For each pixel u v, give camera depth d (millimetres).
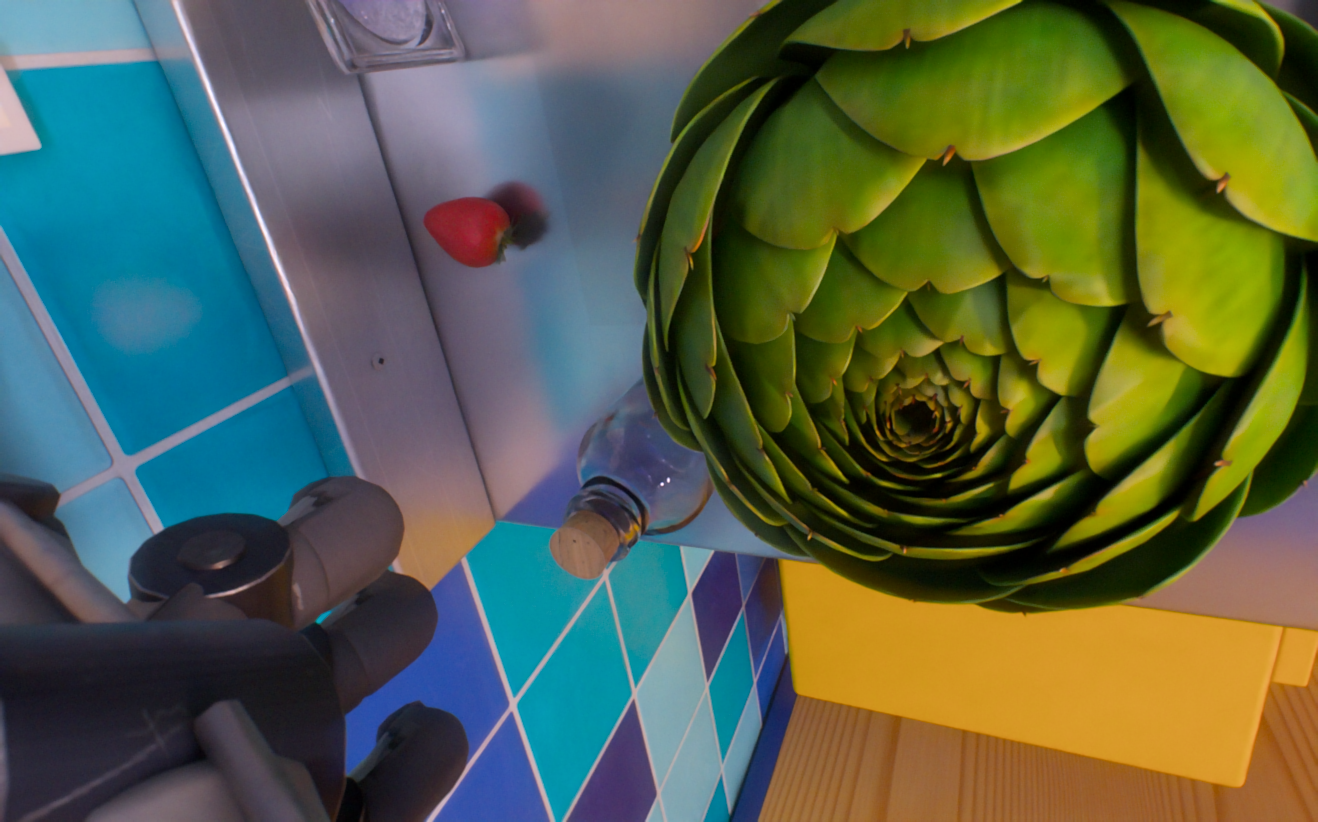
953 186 83
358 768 105
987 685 612
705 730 648
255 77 223
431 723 106
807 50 119
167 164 219
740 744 741
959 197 82
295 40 235
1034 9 89
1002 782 701
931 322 81
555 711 424
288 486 260
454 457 309
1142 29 80
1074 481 87
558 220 253
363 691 96
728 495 132
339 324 253
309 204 241
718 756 682
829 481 101
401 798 98
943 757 734
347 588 84
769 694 832
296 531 80
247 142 221
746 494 122
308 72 239
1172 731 561
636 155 231
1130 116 83
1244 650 510
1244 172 73
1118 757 592
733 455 116
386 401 274
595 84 226
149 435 217
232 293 239
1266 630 498
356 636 96
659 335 129
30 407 190
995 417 85
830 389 88
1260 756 684
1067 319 79
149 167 215
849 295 86
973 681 616
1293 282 97
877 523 115
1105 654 555
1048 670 582
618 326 262
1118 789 677
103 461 206
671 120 221
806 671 690
